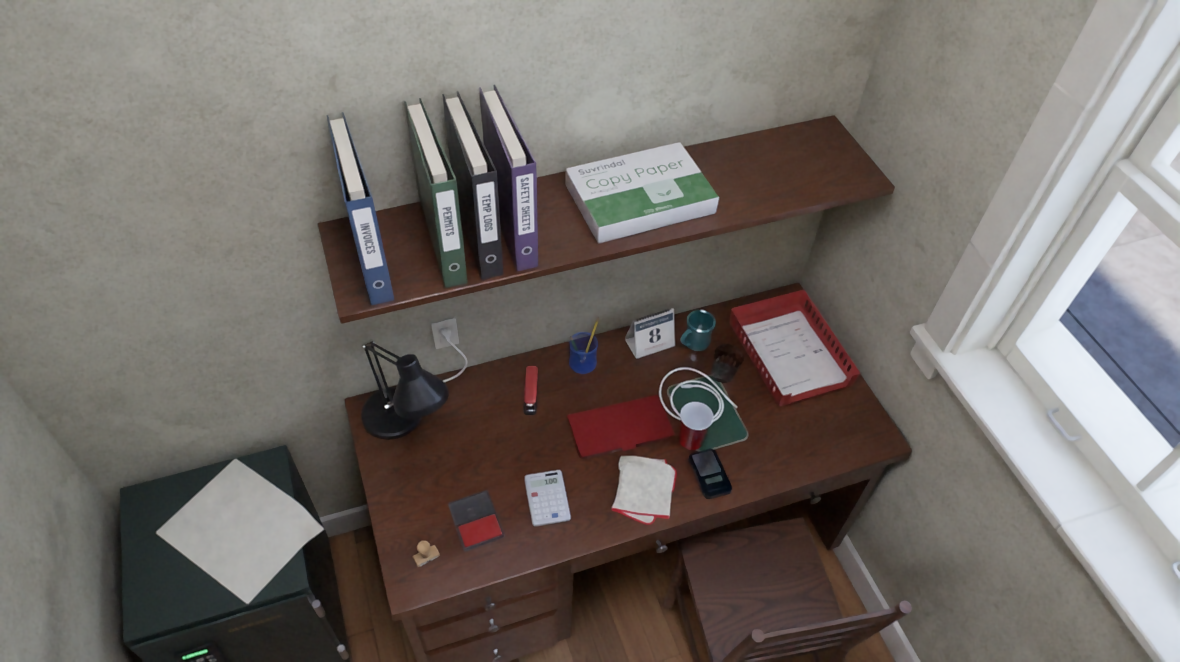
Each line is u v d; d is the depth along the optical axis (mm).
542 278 2387
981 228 1924
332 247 1928
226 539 2341
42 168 1658
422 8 1670
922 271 2202
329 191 1924
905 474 2509
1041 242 1875
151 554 2310
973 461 2193
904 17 2033
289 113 1745
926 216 2134
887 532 2687
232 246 1950
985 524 2209
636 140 2116
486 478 2332
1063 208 1798
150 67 1580
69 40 1498
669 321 2570
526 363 2577
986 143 1880
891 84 2138
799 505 3145
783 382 2550
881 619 2053
